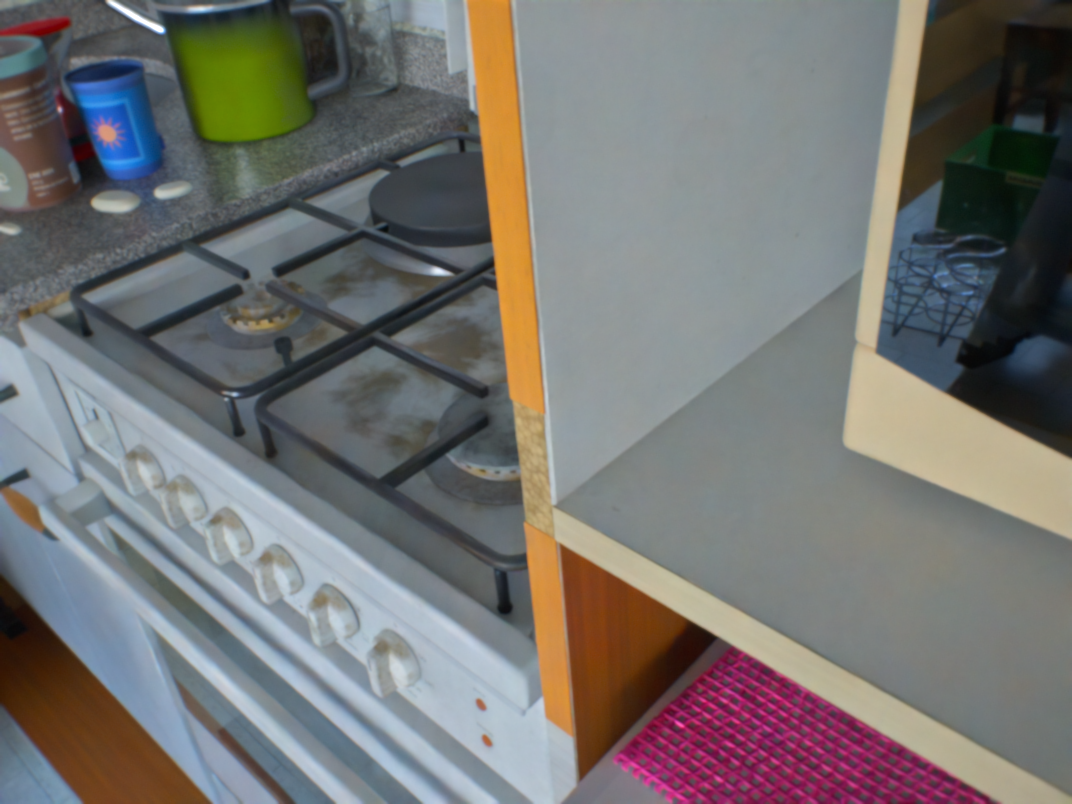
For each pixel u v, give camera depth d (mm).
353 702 708
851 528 376
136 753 1509
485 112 318
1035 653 324
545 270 343
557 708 480
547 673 470
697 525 384
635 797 444
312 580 686
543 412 373
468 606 545
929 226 323
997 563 357
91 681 1630
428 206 924
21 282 858
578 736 486
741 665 498
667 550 374
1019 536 367
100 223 949
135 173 1032
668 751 462
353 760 1087
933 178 315
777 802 434
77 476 962
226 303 854
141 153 1025
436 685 618
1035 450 335
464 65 1083
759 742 459
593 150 340
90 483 929
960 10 287
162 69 1394
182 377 789
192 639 764
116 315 882
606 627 469
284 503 631
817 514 384
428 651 602
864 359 364
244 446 686
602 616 462
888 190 327
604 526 387
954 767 310
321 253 871
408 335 816
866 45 453
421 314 767
